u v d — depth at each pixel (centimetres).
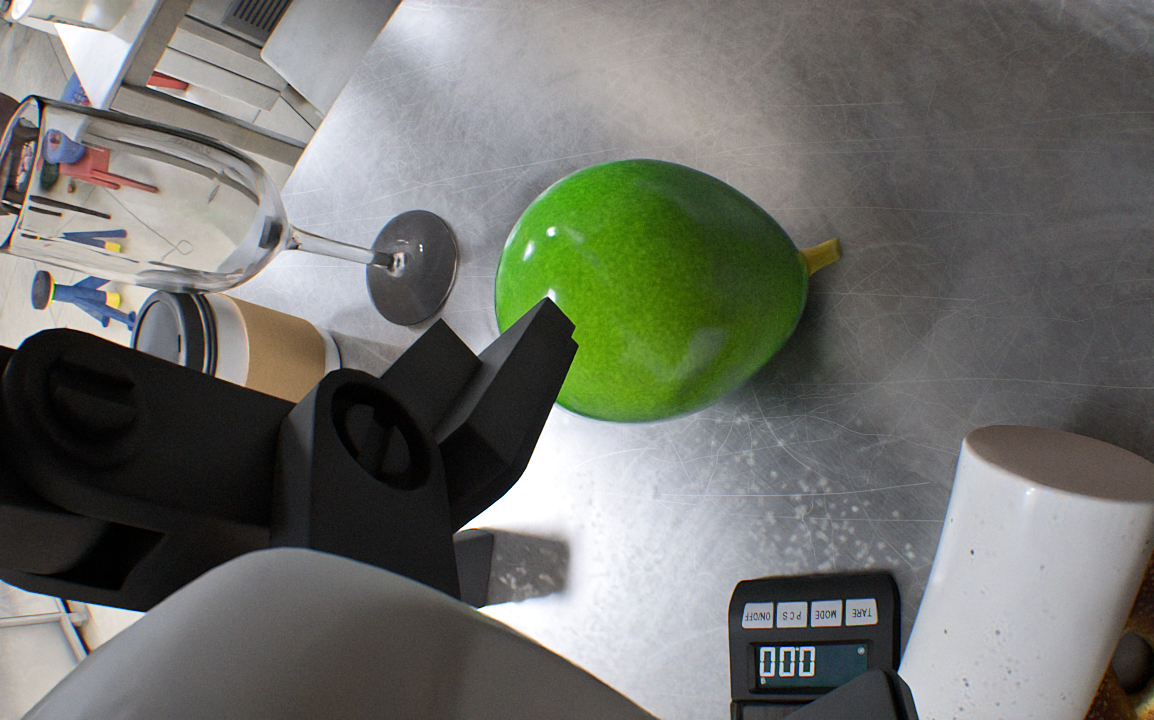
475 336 35.8
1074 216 24.7
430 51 38.9
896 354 27.5
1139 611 20.2
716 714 29.1
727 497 29.9
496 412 6.5
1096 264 24.2
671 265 22.3
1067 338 24.5
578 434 33.0
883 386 27.6
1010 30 26.1
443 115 38.0
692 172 24.9
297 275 41.7
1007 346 25.6
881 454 27.4
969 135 26.7
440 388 7.7
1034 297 25.3
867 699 10.4
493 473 6.1
